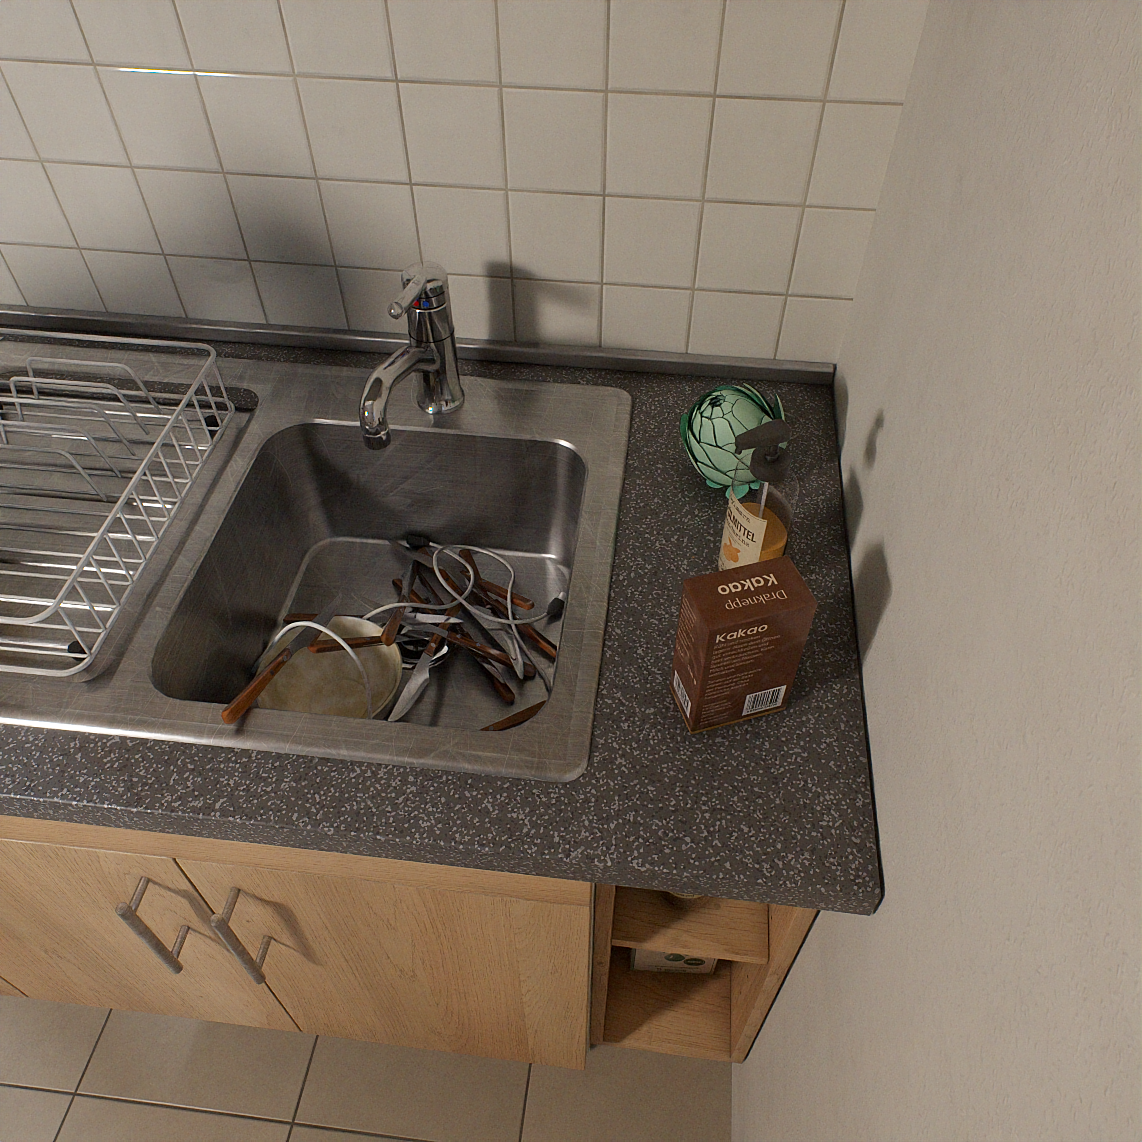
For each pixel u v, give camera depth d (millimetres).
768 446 766
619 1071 1414
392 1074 1412
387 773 739
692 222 957
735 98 863
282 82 903
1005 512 511
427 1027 1213
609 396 1051
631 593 862
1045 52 517
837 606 851
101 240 1060
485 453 1028
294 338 1107
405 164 949
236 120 937
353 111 915
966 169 641
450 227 994
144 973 1183
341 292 1072
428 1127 1366
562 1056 1238
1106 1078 360
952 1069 518
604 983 1108
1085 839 391
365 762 746
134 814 725
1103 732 384
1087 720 398
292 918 970
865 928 723
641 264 999
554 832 706
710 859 691
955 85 687
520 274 1026
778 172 909
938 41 748
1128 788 361
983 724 515
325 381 1070
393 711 890
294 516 1085
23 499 952
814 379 1061
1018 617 481
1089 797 391
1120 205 412
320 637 990
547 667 1015
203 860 881
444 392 1013
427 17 844
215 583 918
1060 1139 391
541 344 1084
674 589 865
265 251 1044
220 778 737
